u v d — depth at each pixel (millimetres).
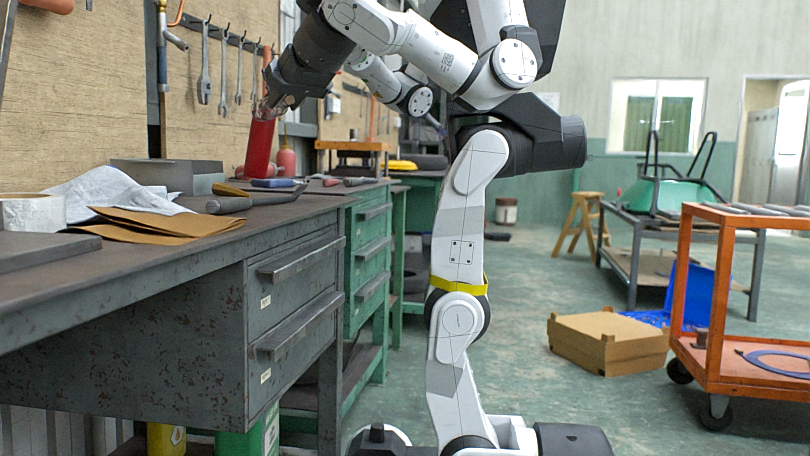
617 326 2765
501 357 2775
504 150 1158
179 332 958
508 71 877
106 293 611
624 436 2034
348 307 1846
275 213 1067
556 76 7785
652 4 7460
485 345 2939
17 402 1035
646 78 7616
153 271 689
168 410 981
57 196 770
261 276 990
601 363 2564
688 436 2050
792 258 5865
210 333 948
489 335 3101
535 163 1204
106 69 1391
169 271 722
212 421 969
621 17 7546
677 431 2085
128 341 977
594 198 5471
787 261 5681
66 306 556
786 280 4777
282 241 1075
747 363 2229
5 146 1128
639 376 2592
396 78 1399
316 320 1185
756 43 7306
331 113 3109
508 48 884
